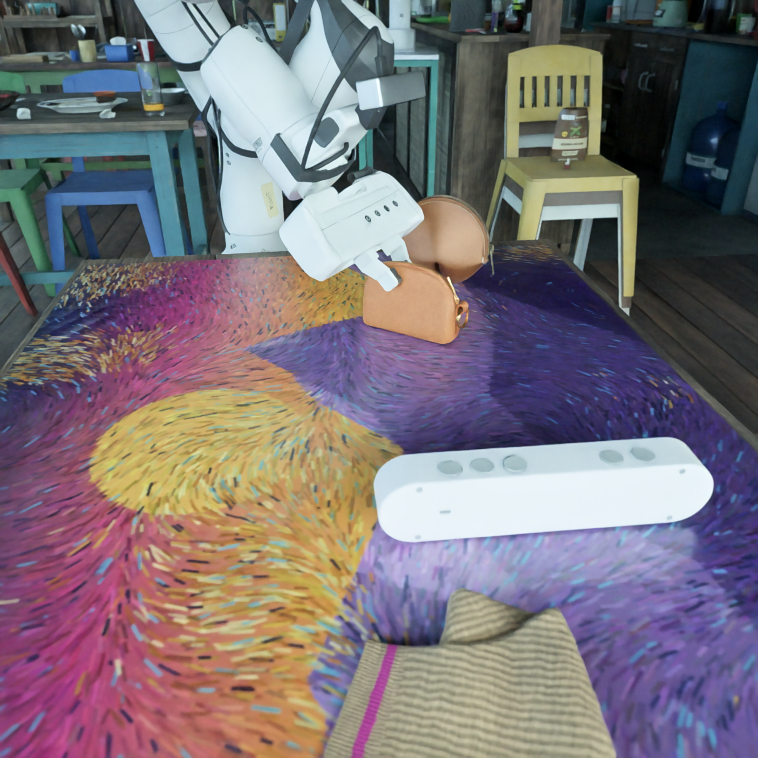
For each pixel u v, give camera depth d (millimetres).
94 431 595
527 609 423
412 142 3788
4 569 454
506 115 2506
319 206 674
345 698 370
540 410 621
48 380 673
